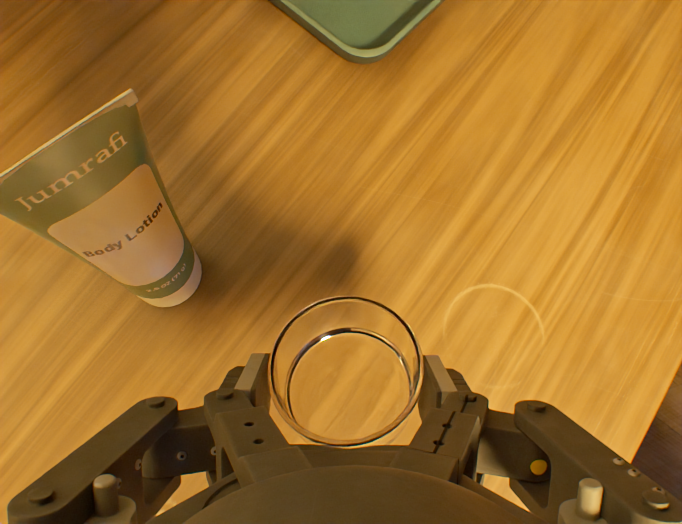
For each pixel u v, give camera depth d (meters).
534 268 0.307
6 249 0.293
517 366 0.288
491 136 0.332
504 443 0.152
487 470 0.154
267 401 0.195
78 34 0.340
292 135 0.325
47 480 0.112
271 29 0.349
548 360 0.290
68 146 0.166
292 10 0.330
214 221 0.305
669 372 0.292
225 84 0.334
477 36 0.356
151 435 0.138
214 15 0.350
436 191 0.319
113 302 0.288
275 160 0.319
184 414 0.158
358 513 0.064
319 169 0.319
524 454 0.150
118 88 0.329
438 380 0.176
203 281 0.294
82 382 0.274
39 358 0.276
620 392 0.287
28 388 0.271
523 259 0.308
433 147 0.328
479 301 0.299
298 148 0.323
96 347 0.280
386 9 0.354
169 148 0.318
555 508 0.133
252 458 0.110
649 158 0.334
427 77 0.344
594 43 0.360
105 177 0.183
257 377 0.176
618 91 0.349
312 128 0.327
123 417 0.143
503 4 0.366
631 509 0.106
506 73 0.348
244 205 0.309
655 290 0.306
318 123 0.329
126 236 0.209
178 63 0.337
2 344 0.277
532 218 0.316
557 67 0.352
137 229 0.211
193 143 0.320
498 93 0.343
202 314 0.288
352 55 0.323
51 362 0.276
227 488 0.114
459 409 0.152
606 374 0.290
